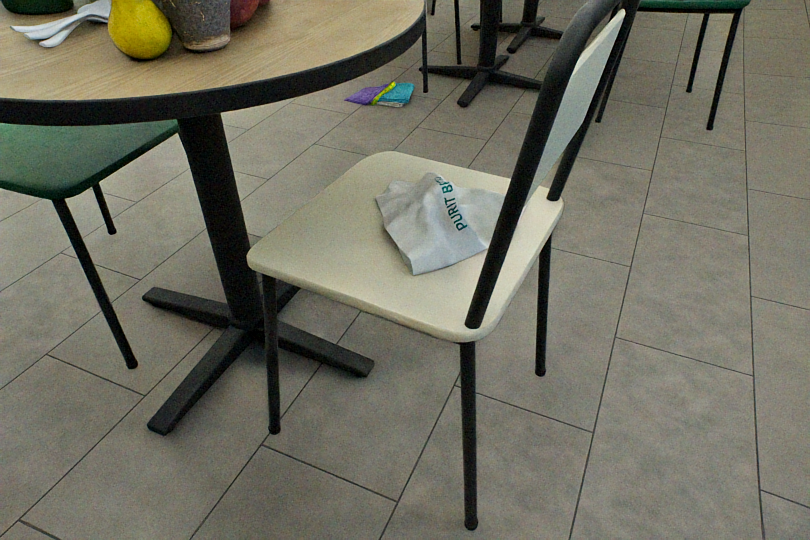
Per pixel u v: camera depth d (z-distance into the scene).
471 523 0.981
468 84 2.625
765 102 2.447
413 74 2.727
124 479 1.072
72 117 0.592
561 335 1.363
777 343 1.341
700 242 1.656
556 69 0.490
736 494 1.045
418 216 0.860
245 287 1.228
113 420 1.176
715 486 1.057
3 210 1.799
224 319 1.335
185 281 1.525
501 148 2.125
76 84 0.616
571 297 1.470
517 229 0.908
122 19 0.635
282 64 0.664
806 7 3.495
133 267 1.572
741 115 2.347
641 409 1.194
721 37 3.149
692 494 1.045
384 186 1.020
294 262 0.840
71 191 1.034
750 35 3.160
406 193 0.983
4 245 1.653
